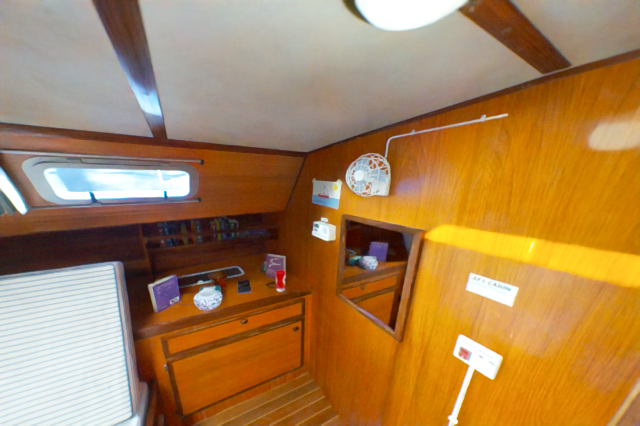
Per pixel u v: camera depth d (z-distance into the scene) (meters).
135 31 0.245
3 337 0.635
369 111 0.536
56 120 0.538
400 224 0.679
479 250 0.505
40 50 0.280
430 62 0.329
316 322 1.263
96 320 0.729
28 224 0.768
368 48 0.291
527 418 0.471
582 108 0.352
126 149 0.715
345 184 0.876
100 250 1.292
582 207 0.366
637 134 0.314
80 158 0.672
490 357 0.505
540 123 0.394
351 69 0.343
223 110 0.506
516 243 0.446
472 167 0.494
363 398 0.973
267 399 1.281
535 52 0.305
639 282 0.329
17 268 1.105
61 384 0.666
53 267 1.185
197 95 0.423
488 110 0.455
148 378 0.958
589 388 0.388
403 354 0.741
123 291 0.809
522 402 0.475
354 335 0.965
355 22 0.245
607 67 0.327
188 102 0.456
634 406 0.282
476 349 0.529
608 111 0.332
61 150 0.640
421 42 0.282
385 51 0.299
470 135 0.489
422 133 0.581
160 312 1.032
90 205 0.803
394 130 0.651
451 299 0.576
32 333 0.661
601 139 0.341
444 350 0.613
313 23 0.245
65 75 0.340
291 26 0.248
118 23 0.233
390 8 0.181
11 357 0.634
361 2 0.187
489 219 0.480
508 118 0.430
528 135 0.410
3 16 0.225
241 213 1.248
